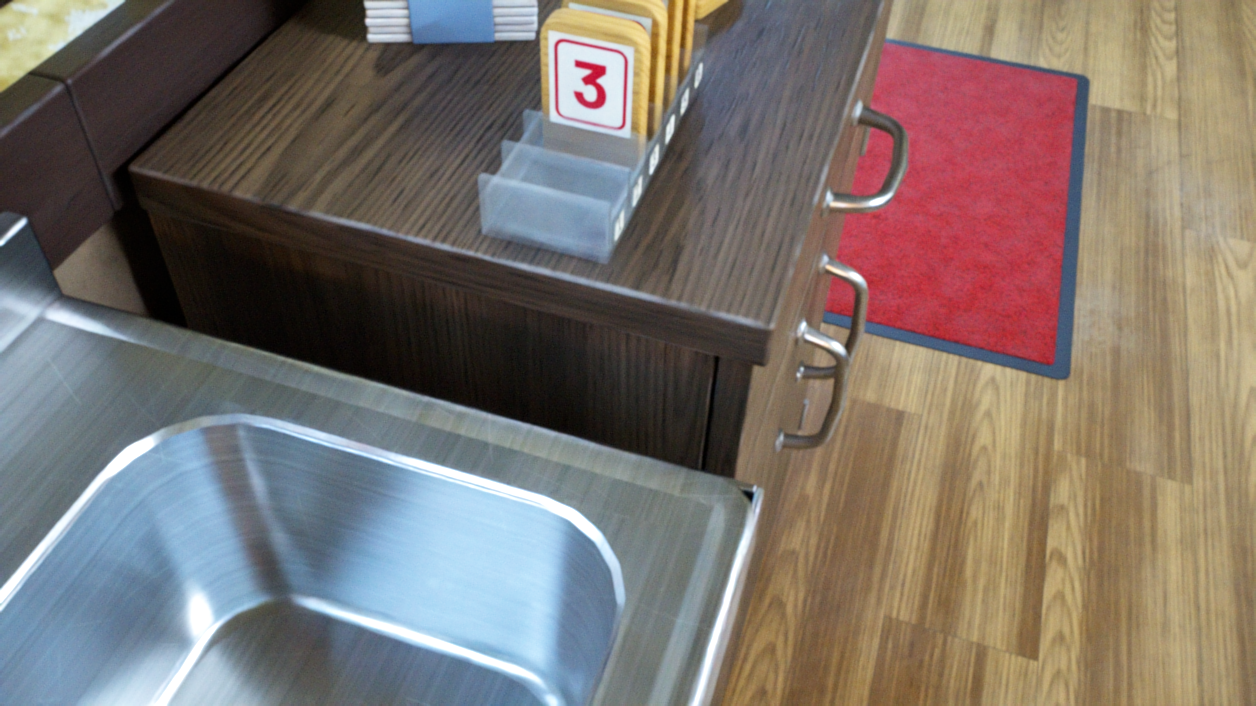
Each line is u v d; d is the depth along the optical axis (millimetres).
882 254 1850
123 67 556
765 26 678
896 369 1672
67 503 449
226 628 546
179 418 482
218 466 499
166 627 516
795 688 1303
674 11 555
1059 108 2176
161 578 505
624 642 414
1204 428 1611
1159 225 1936
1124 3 2487
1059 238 1896
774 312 502
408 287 560
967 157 2051
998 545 1455
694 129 599
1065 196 1978
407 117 598
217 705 520
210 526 516
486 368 585
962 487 1520
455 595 519
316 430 480
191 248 594
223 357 506
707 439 585
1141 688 1320
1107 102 2204
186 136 579
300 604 557
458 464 469
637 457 473
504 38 654
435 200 549
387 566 522
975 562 1435
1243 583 1428
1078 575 1427
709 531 449
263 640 544
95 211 562
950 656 1340
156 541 496
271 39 648
